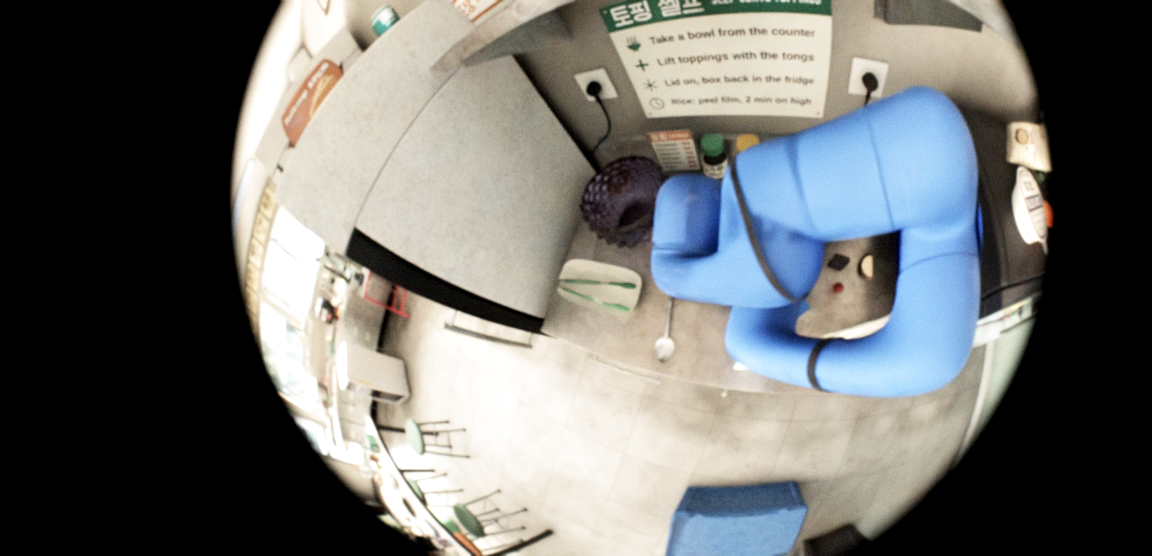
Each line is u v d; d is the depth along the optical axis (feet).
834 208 0.397
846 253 1.506
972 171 0.172
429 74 1.138
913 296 0.315
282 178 0.310
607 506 2.493
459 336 5.673
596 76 1.943
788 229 0.480
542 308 2.238
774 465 2.329
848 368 0.373
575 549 1.606
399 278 1.049
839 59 1.209
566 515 2.367
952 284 0.225
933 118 0.208
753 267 0.501
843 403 2.508
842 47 1.130
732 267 0.539
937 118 0.202
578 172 2.678
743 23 1.279
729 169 0.648
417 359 5.646
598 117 2.411
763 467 2.379
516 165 1.936
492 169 1.726
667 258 0.767
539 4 0.625
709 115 2.043
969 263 0.206
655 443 3.231
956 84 0.724
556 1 0.612
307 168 0.478
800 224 0.467
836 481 1.550
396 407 4.640
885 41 0.918
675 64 1.701
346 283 5.049
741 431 2.948
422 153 1.199
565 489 2.841
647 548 1.601
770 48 1.359
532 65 1.989
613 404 3.859
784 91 1.596
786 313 0.755
